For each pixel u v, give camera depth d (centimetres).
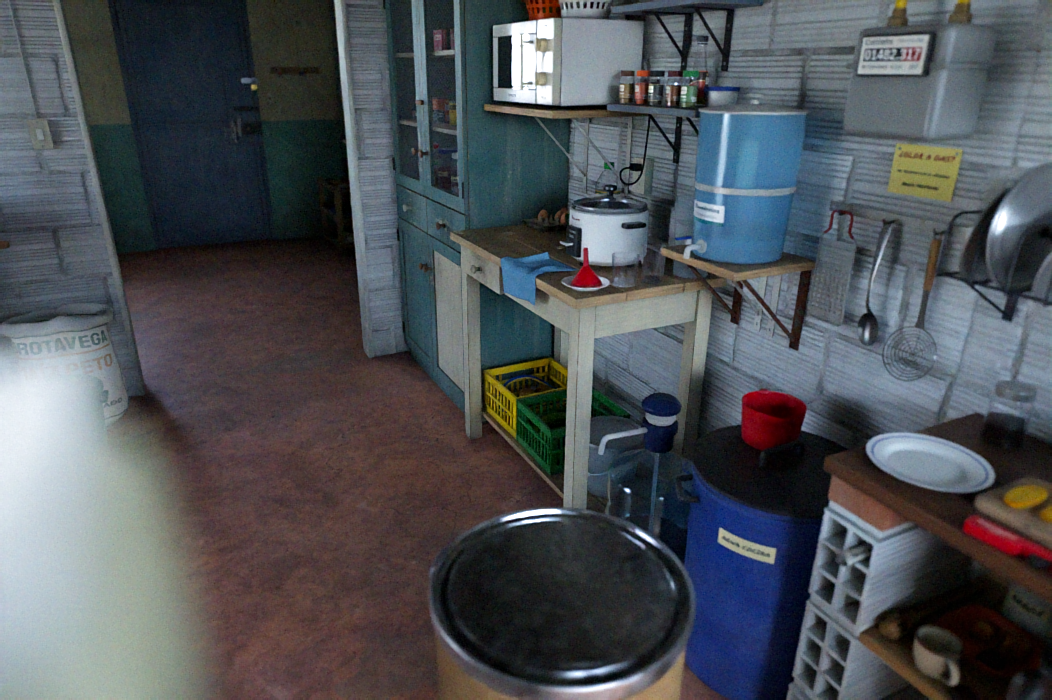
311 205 634.9
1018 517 108.3
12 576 6.2
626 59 220.4
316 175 628.1
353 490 255.0
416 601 201.7
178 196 585.4
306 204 632.6
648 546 123.5
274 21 572.9
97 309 298.5
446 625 105.2
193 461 273.2
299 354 376.7
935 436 135.8
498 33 239.0
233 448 282.8
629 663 98.2
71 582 7.8
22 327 268.6
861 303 167.6
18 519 6.9
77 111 280.7
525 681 94.5
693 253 183.3
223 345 388.4
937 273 124.5
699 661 173.9
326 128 618.5
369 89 327.3
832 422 181.2
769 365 198.3
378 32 320.7
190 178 584.8
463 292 269.7
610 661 98.5
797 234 182.6
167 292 480.6
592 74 217.0
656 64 221.3
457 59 248.8
